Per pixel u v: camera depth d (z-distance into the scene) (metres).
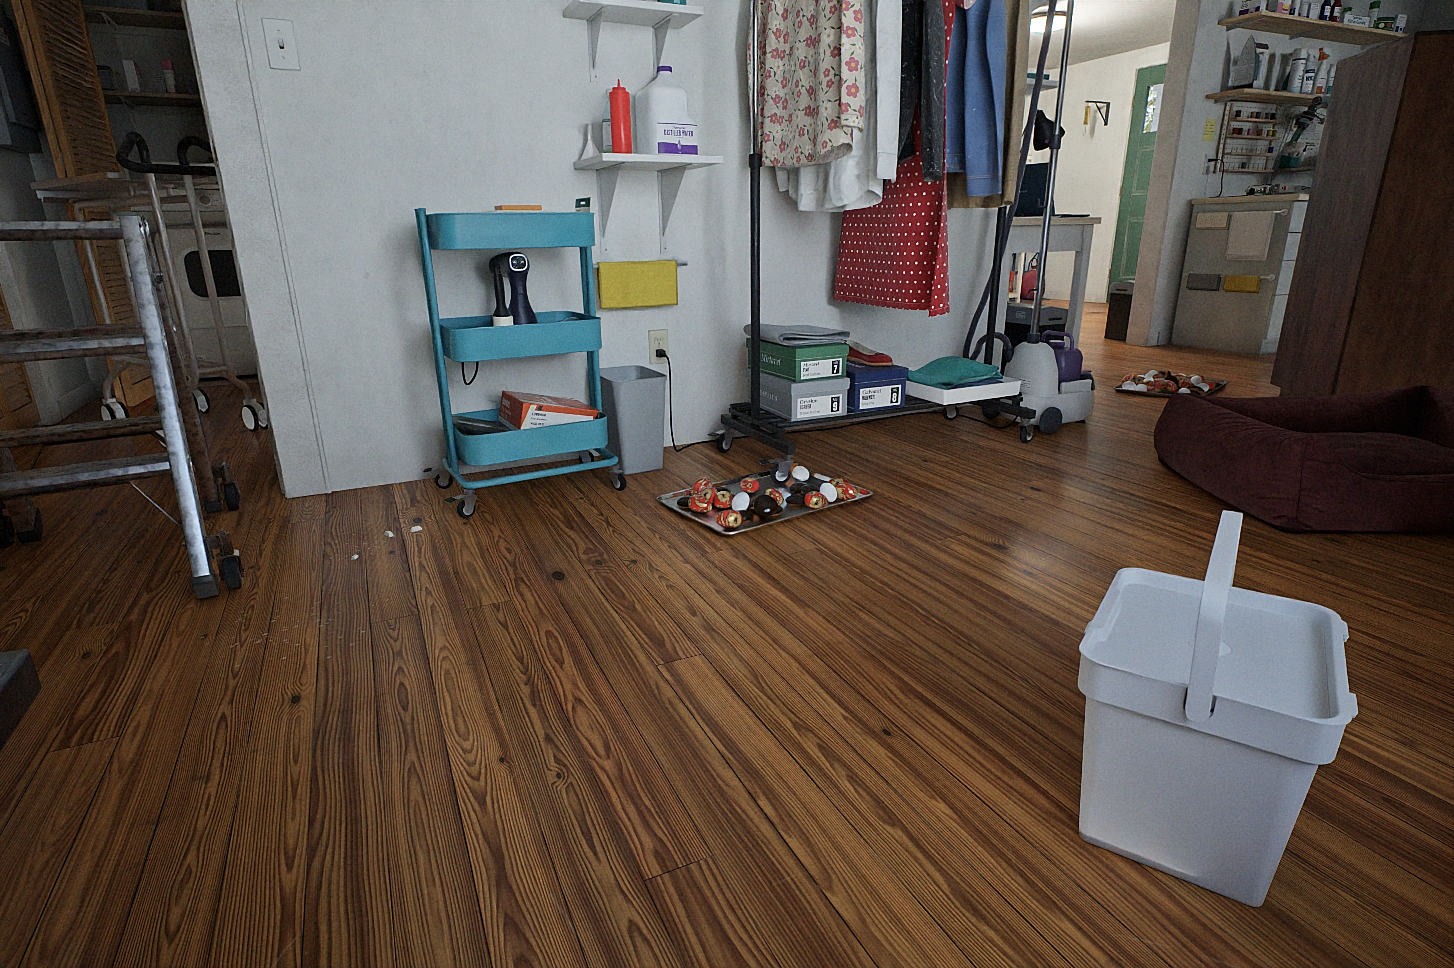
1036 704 1.216
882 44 1.962
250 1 1.898
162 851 0.950
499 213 1.893
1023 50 2.133
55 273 3.484
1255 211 4.237
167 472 1.573
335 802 1.028
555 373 2.476
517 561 1.778
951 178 2.396
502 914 0.855
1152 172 4.582
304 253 2.093
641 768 1.084
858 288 2.599
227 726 1.192
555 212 1.961
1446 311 2.731
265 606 1.580
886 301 2.473
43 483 1.461
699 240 2.557
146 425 1.938
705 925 0.837
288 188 2.037
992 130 2.169
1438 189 2.627
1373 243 2.712
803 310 2.798
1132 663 0.879
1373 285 2.751
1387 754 1.089
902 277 2.386
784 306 2.760
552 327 2.036
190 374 2.759
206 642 1.442
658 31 2.293
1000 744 1.123
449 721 1.196
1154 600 1.026
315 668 1.349
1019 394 2.653
